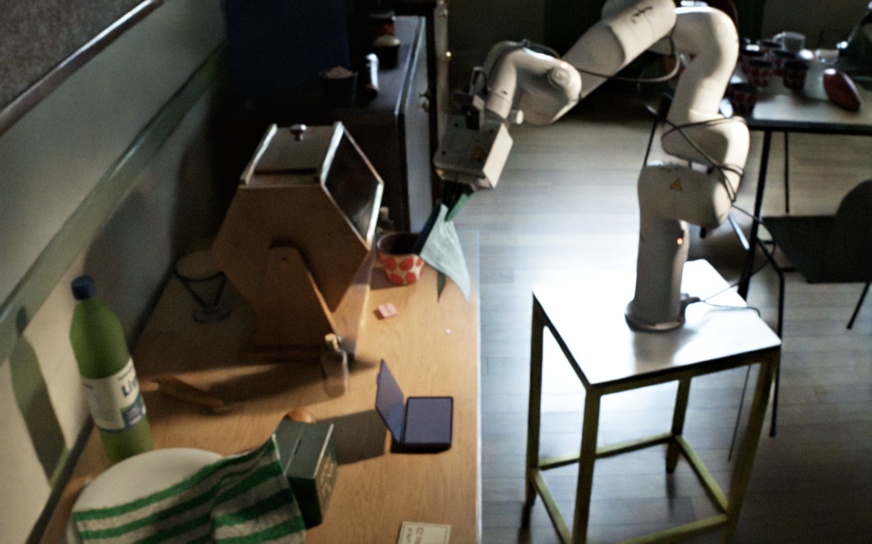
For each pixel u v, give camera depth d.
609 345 1.597
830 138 4.057
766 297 2.831
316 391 1.348
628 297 1.734
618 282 1.783
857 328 2.655
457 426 1.270
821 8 4.633
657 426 2.306
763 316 2.735
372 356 1.422
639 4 1.400
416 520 1.113
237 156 1.983
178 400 1.333
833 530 1.935
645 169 1.525
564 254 3.107
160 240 1.678
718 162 1.453
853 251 1.964
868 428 2.241
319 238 1.348
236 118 1.940
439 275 1.368
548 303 1.723
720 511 1.874
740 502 1.804
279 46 2.012
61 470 1.214
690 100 1.495
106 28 1.327
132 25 1.428
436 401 1.303
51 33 1.137
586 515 1.686
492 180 1.310
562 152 3.892
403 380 1.366
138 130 1.545
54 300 1.213
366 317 1.520
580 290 1.761
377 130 1.944
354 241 1.349
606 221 3.315
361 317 1.493
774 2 4.640
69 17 1.192
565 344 1.613
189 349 1.451
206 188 1.980
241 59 2.000
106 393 1.131
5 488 1.037
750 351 1.570
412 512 1.125
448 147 1.312
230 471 1.148
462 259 1.346
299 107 1.981
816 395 2.379
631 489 2.109
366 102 1.989
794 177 3.651
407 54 2.314
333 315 1.499
